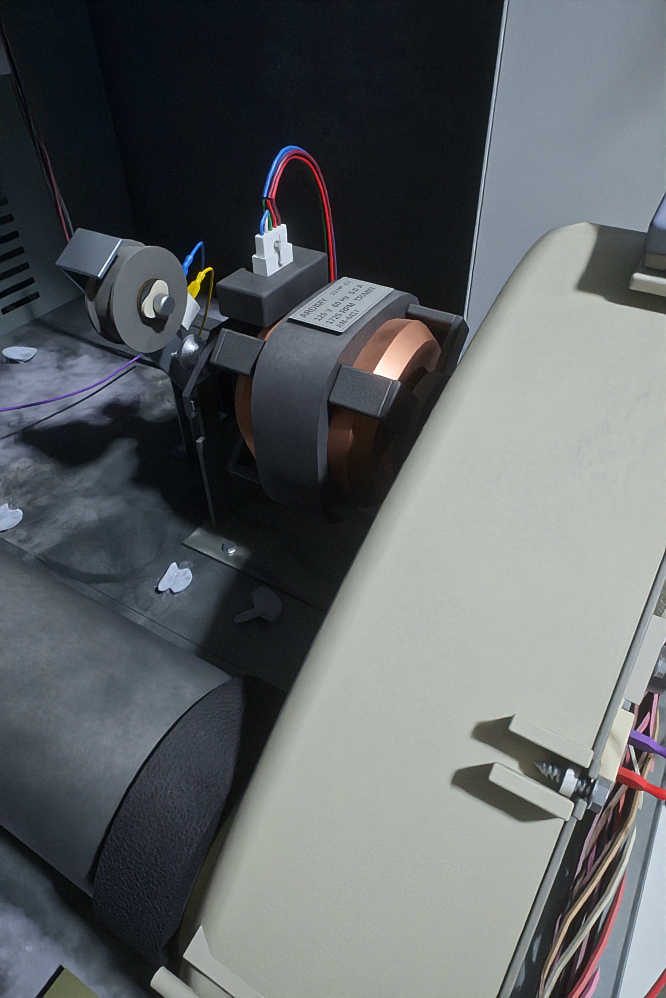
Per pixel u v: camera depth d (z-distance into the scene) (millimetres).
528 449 225
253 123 658
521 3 376
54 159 703
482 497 221
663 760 337
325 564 463
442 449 232
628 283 255
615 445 219
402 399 341
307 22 573
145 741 245
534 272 266
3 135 647
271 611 427
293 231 709
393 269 674
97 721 252
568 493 215
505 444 228
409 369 369
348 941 189
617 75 373
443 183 595
